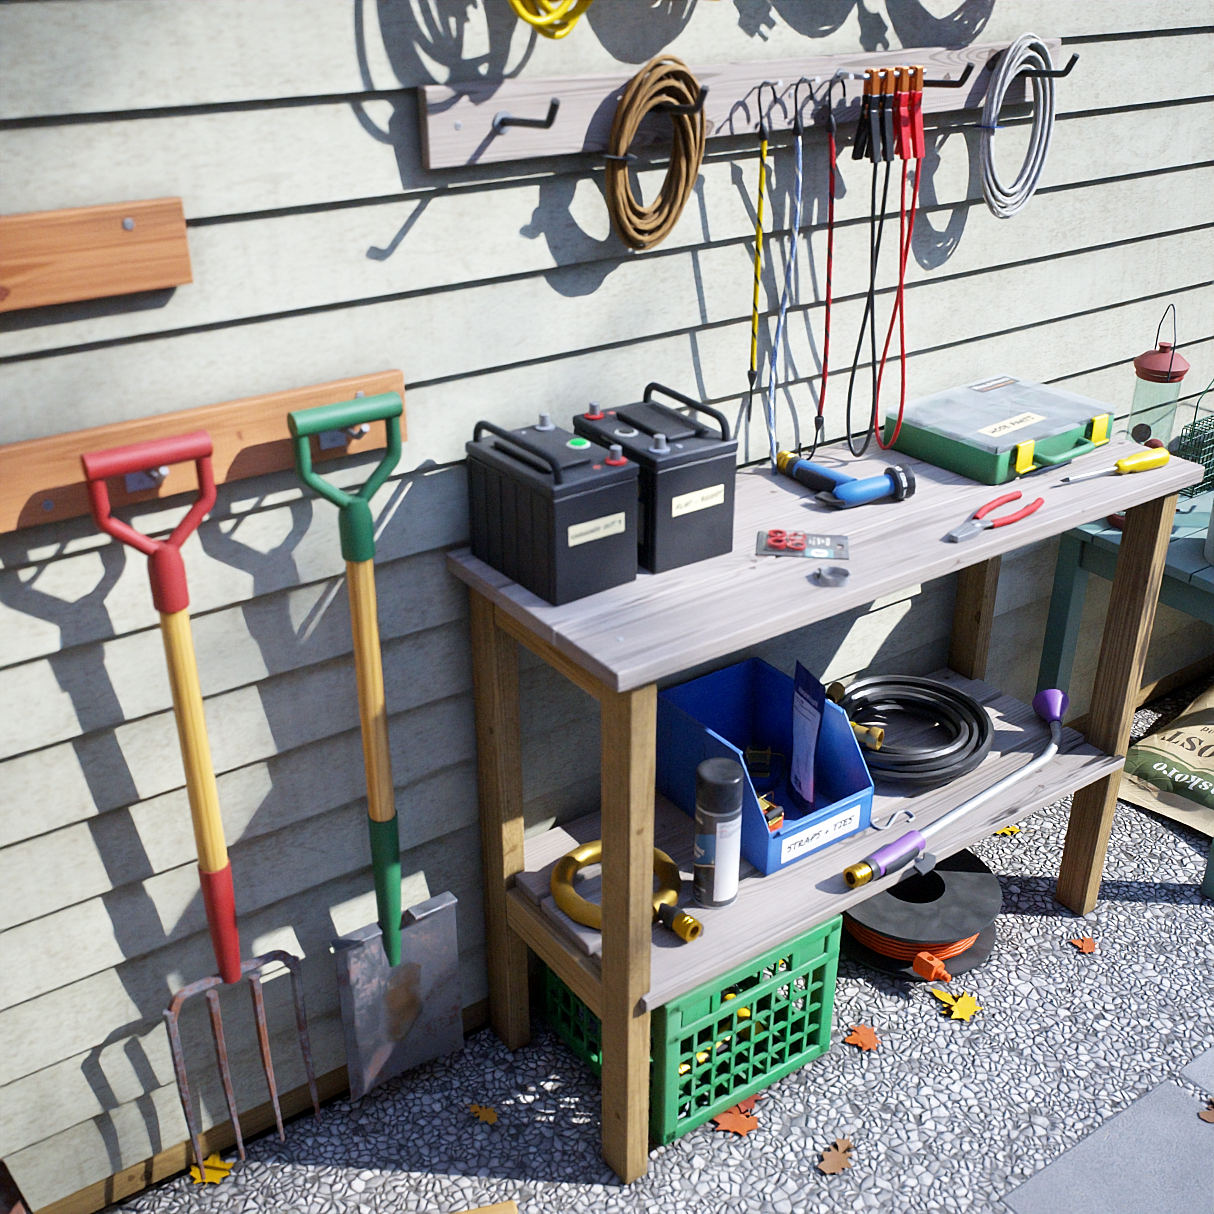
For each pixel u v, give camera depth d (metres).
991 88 2.038
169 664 1.574
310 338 1.615
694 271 1.910
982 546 1.851
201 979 1.864
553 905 1.972
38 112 1.351
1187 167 2.480
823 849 2.090
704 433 1.767
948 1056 2.178
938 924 2.323
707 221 1.884
